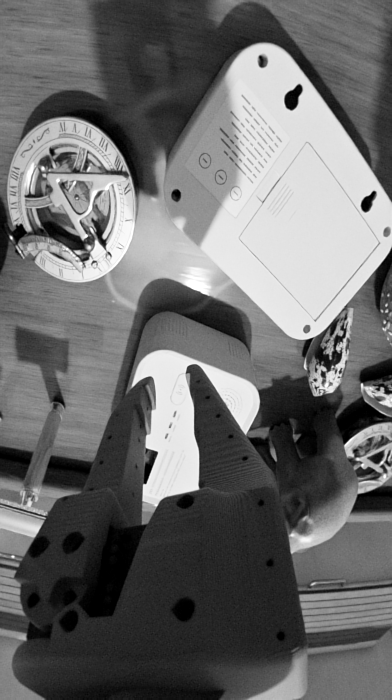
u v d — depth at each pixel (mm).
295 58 166
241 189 162
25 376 257
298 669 59
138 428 129
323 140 151
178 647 55
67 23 154
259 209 167
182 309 235
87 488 104
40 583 69
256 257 179
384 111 177
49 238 184
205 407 118
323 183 161
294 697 70
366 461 280
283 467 255
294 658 56
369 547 1271
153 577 65
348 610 1208
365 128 182
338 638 1360
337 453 246
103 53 162
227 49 164
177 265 220
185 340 216
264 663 56
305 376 265
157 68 167
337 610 1196
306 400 277
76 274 199
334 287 187
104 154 169
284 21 157
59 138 163
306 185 161
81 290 226
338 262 180
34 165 171
